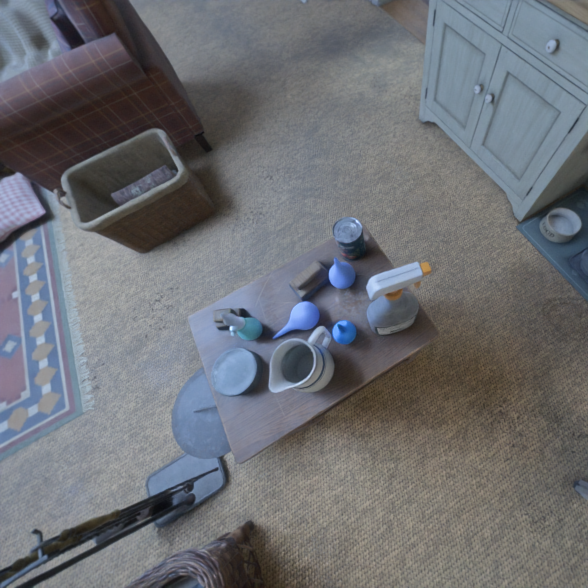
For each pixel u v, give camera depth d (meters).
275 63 2.047
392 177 1.593
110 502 1.085
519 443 1.077
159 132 1.404
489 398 1.141
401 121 1.753
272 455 1.112
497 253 1.379
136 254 1.502
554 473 1.035
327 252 0.734
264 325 0.670
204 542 1.021
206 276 1.427
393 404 1.154
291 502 1.050
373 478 1.063
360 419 1.141
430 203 1.512
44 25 1.416
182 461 1.104
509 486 1.029
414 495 1.036
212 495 1.073
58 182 1.434
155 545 1.026
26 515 1.085
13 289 1.461
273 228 1.512
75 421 1.204
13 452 1.168
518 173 1.292
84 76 1.169
